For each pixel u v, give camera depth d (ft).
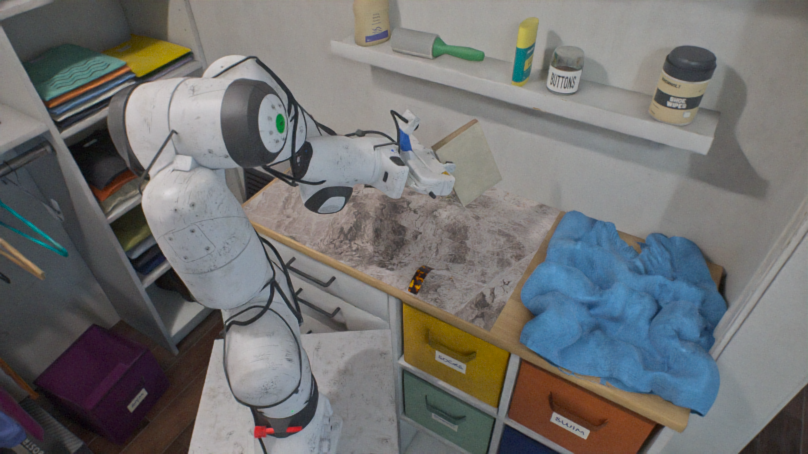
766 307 2.744
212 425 3.397
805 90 2.942
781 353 2.861
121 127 1.987
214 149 1.937
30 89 4.336
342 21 4.420
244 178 6.387
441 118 4.469
